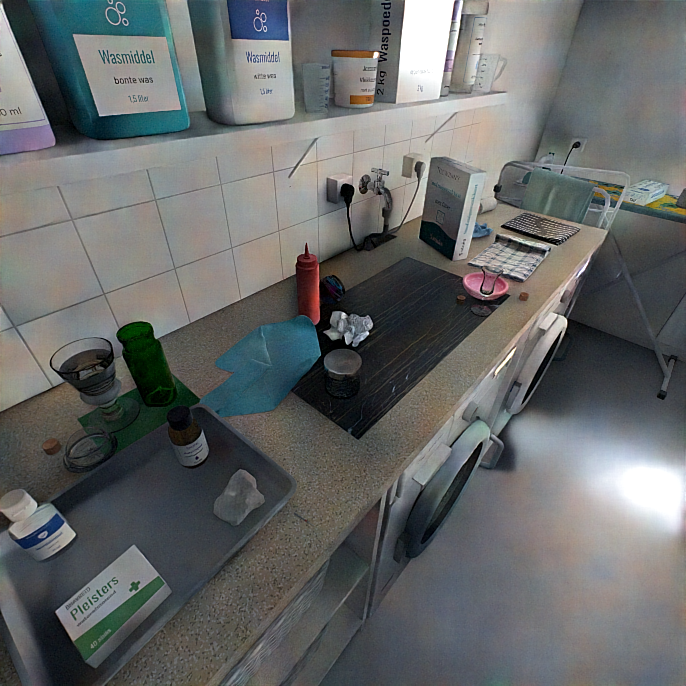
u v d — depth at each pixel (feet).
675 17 5.615
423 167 4.253
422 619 4.047
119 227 2.356
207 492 1.918
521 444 5.863
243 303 3.307
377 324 3.103
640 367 7.357
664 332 7.248
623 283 7.607
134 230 2.430
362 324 2.953
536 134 7.117
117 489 1.919
